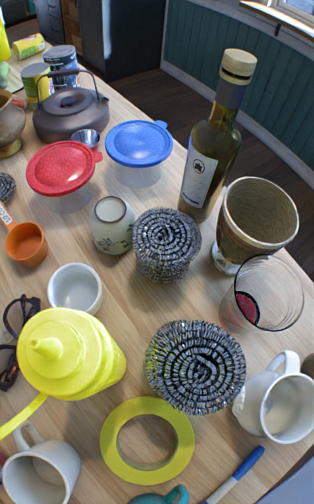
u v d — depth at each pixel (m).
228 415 0.326
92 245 0.430
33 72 0.506
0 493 0.242
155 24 1.805
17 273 0.400
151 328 0.378
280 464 0.289
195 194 0.375
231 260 0.366
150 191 0.485
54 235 0.434
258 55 1.408
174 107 1.954
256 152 1.786
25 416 0.121
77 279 0.389
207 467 0.291
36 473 0.262
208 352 0.222
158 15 1.735
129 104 0.605
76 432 0.304
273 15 0.994
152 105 1.948
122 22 1.635
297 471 0.849
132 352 0.361
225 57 0.211
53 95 0.517
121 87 2.056
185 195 0.394
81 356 0.138
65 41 2.216
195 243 0.327
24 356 0.141
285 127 1.606
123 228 0.369
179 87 2.106
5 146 0.461
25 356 0.141
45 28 2.386
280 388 0.323
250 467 0.279
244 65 0.206
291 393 0.305
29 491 0.216
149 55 2.072
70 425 0.308
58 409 0.316
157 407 0.308
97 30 1.672
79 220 0.449
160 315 0.387
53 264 0.411
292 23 0.971
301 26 0.975
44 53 0.539
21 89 0.632
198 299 0.402
